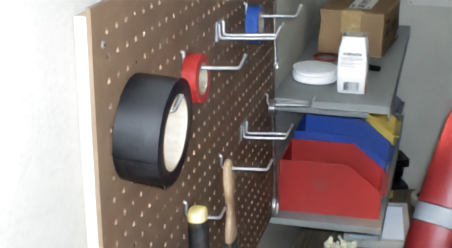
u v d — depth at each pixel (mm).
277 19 1739
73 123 800
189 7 1052
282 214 1820
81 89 796
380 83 1824
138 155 827
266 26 1525
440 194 1324
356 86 1740
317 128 2109
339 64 1734
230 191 1264
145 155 825
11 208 692
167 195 1031
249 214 1518
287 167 1804
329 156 1920
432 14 2594
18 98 689
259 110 1524
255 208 1566
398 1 2183
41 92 729
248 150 1462
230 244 1278
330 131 2102
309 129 2116
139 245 944
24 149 707
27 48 696
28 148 714
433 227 1318
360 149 1898
